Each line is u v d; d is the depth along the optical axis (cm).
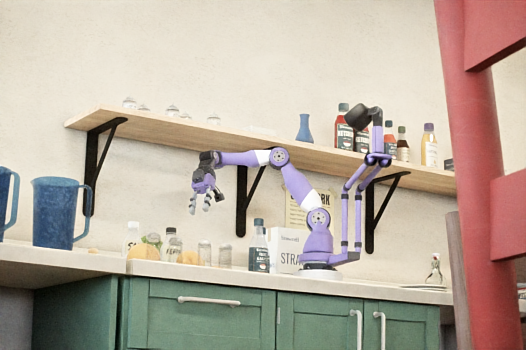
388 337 311.2
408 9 420.5
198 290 276.5
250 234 359.1
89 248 324.4
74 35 333.6
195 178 313.8
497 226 62.9
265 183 366.1
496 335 62.6
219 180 355.6
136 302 265.6
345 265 380.0
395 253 394.5
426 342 318.7
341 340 301.1
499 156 65.1
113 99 337.9
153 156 342.8
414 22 421.1
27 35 324.1
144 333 265.4
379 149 287.8
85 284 277.8
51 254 252.4
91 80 334.4
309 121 381.7
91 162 328.9
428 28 425.1
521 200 60.6
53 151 322.9
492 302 62.9
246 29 372.7
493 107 65.6
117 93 339.1
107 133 332.2
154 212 339.5
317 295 298.1
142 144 341.2
